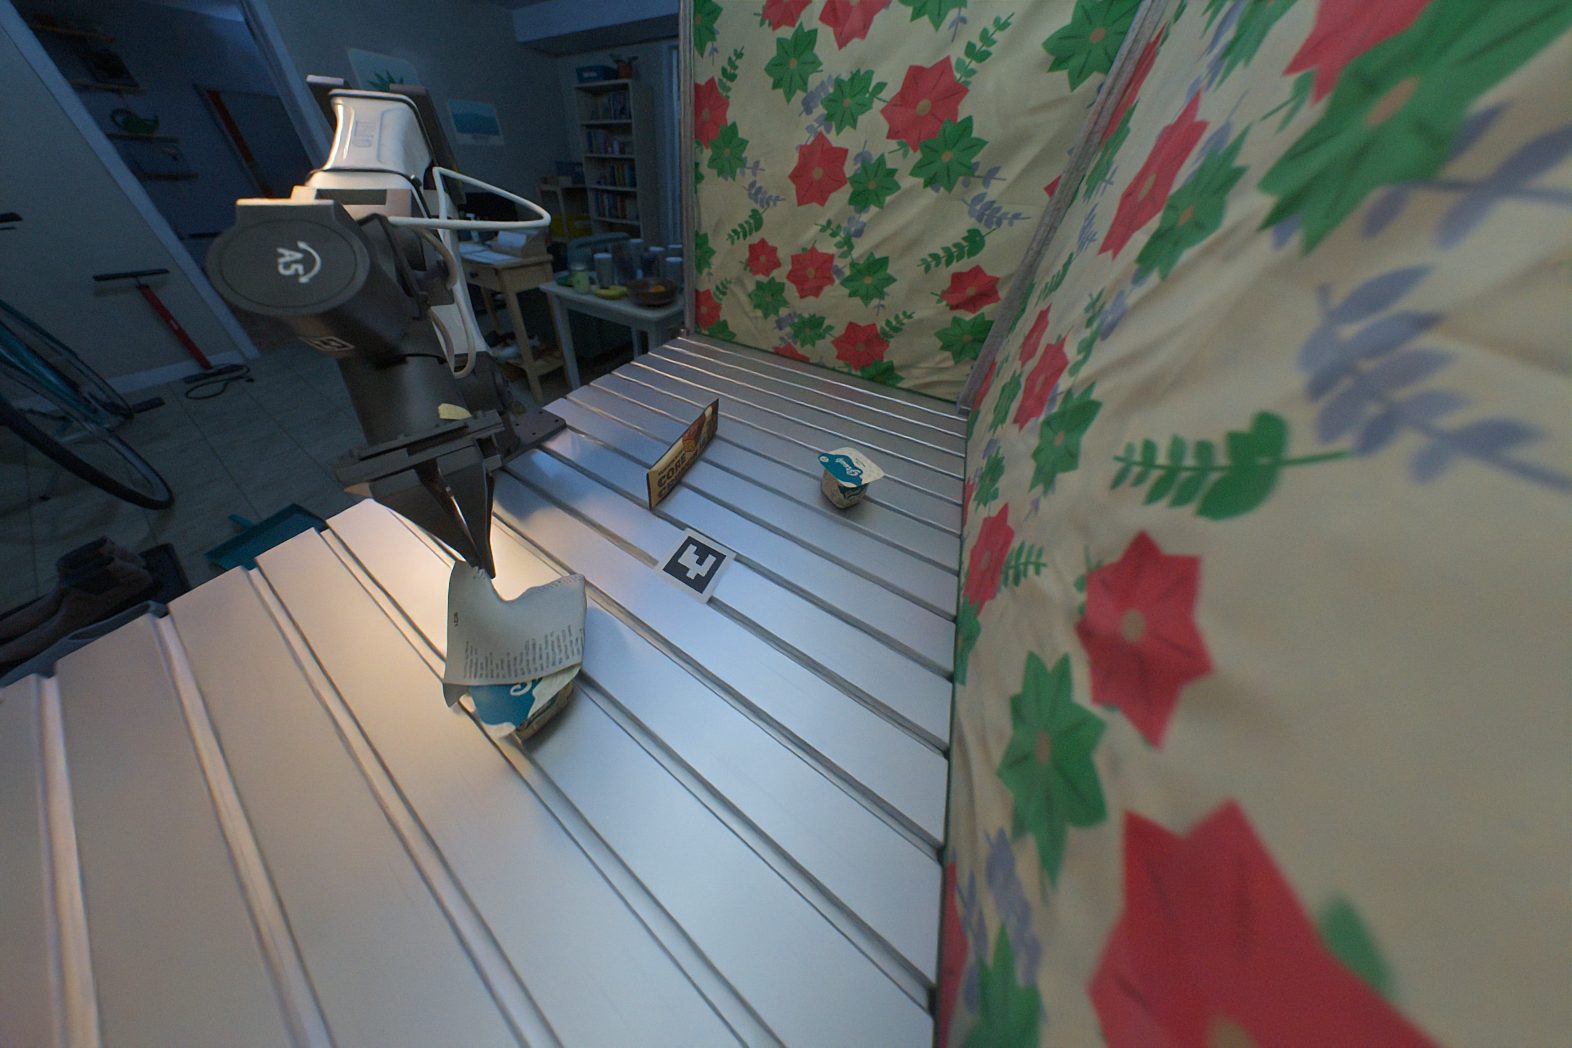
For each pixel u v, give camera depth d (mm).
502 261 1750
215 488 1536
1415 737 73
